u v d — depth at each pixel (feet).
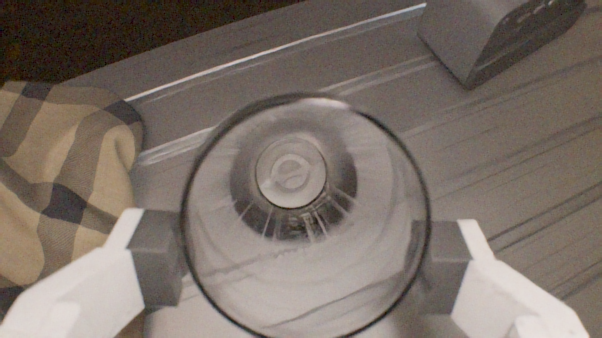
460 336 0.834
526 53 1.073
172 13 4.545
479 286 0.302
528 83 1.095
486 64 0.966
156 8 4.575
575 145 1.004
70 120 0.921
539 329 0.247
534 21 0.954
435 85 1.062
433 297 0.327
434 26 1.003
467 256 0.311
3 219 0.868
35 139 0.976
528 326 0.250
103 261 0.290
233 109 1.028
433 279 0.317
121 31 4.451
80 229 0.800
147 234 0.320
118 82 1.056
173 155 0.982
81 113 0.930
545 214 0.976
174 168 0.968
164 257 0.308
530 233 0.958
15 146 0.974
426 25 1.027
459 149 0.995
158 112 1.023
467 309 0.318
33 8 4.611
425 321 0.846
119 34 4.435
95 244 0.800
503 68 1.059
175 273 0.334
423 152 0.990
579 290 0.869
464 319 0.323
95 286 0.282
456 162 0.982
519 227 0.964
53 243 0.794
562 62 1.103
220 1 4.611
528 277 0.880
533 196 0.951
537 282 0.875
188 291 0.902
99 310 0.290
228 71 1.100
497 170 1.018
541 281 0.876
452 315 0.335
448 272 0.313
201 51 1.094
